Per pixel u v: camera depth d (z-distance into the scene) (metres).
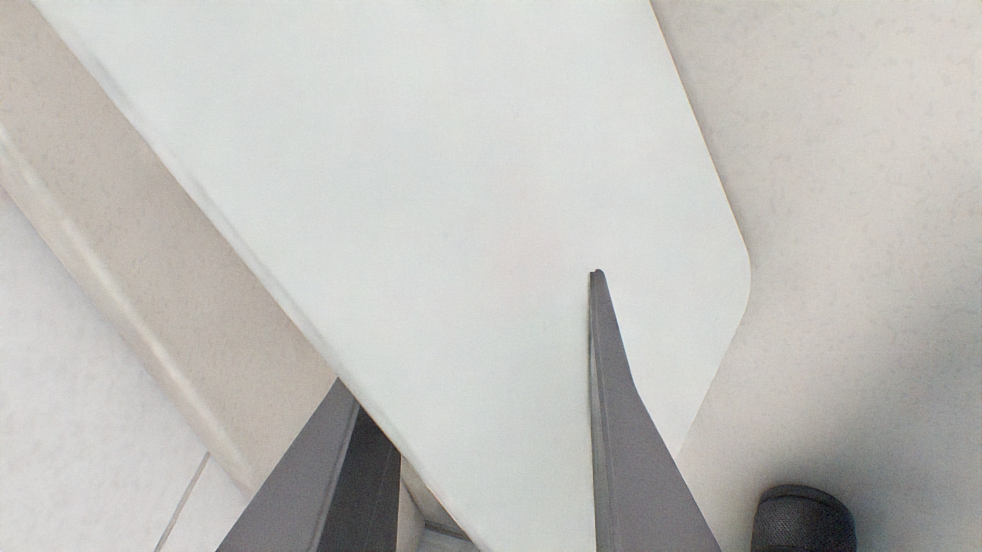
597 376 0.132
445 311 0.130
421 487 0.371
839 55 0.150
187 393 0.243
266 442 0.278
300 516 0.117
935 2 0.137
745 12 0.152
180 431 0.266
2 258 0.206
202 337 0.246
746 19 0.153
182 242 0.236
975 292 0.172
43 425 0.219
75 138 0.201
